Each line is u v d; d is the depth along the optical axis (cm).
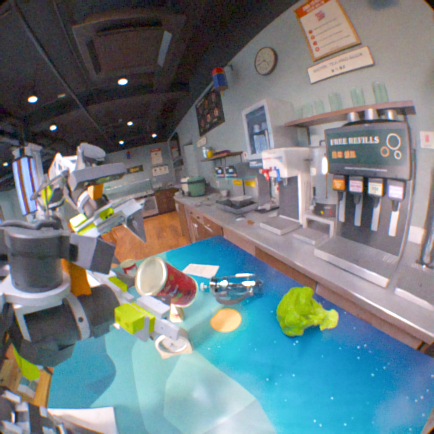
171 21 80.6
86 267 11.7
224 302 51.4
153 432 16.2
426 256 35.8
